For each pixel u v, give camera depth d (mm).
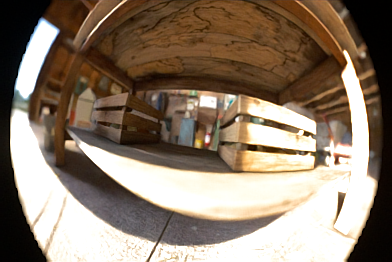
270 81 477
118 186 301
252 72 471
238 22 209
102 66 346
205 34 303
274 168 167
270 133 174
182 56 462
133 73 609
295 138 163
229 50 368
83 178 197
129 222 165
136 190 86
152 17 206
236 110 204
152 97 3268
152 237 151
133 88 729
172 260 103
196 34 308
